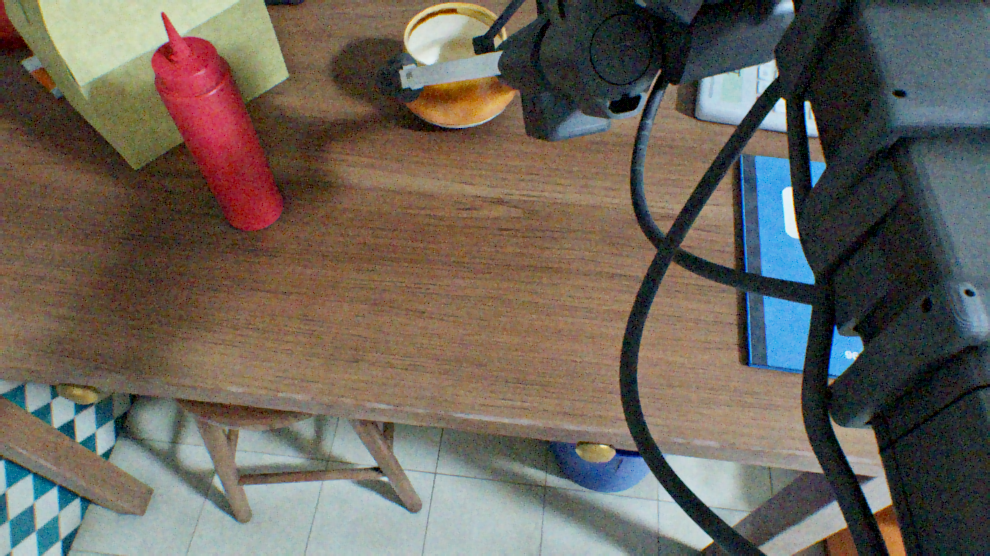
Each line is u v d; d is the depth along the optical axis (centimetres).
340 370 54.3
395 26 76.1
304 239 61.0
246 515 118.1
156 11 59.6
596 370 54.1
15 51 74.3
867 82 19.6
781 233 60.0
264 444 127.4
